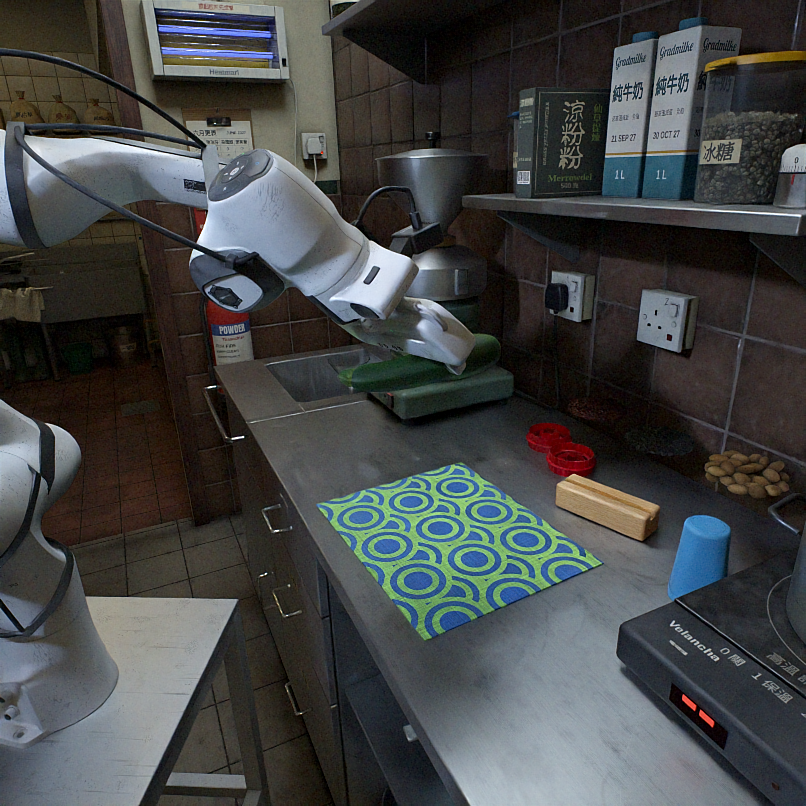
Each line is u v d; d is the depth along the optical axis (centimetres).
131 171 64.8
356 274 59.8
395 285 57.6
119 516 254.1
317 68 211.1
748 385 88.9
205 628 99.1
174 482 280.8
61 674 80.9
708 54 73.4
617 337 111.2
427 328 60.4
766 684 54.4
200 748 150.7
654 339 98.4
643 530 83.8
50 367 444.4
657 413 105.7
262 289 59.9
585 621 70.5
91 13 266.7
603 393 117.3
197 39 191.4
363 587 77.3
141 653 94.3
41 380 427.3
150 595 205.9
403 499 97.0
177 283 213.8
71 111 403.8
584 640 67.7
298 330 238.4
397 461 110.1
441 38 146.6
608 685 61.8
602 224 109.8
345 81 205.2
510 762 54.1
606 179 90.3
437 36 148.0
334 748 115.0
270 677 171.1
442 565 80.7
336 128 220.3
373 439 119.3
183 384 224.7
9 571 71.9
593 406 107.0
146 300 430.0
